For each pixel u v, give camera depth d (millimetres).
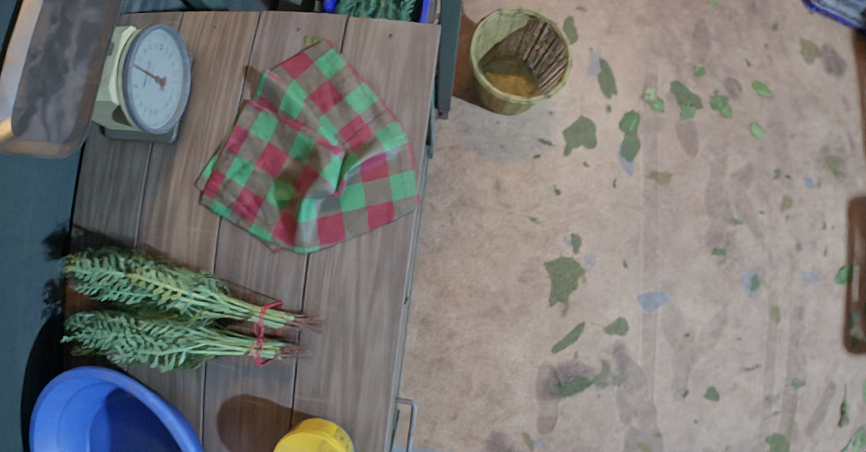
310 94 622
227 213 615
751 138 1405
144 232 618
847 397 1368
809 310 1382
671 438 1370
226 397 609
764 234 1393
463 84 1413
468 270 1393
